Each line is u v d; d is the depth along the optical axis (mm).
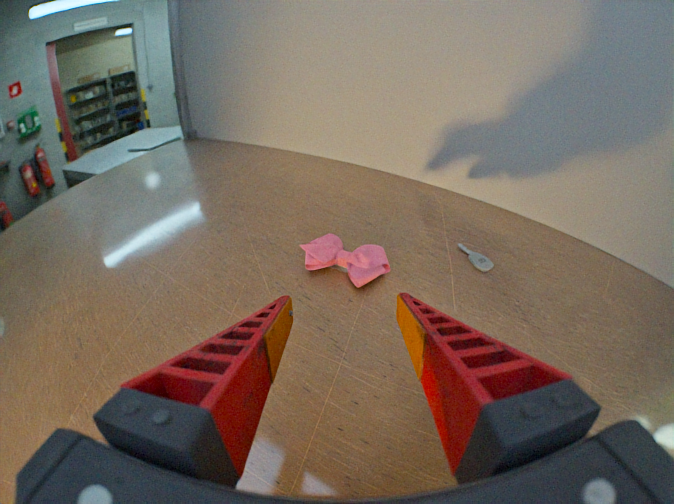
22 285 204
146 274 243
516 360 55
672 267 195
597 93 197
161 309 208
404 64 345
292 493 105
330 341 193
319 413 147
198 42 541
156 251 276
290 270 256
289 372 171
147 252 274
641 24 92
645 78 132
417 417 143
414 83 355
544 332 186
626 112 179
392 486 108
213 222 327
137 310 204
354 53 376
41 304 187
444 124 366
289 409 148
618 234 259
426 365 82
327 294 232
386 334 198
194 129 753
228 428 50
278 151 574
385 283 243
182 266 256
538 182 319
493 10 223
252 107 568
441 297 228
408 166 441
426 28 293
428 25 288
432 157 407
